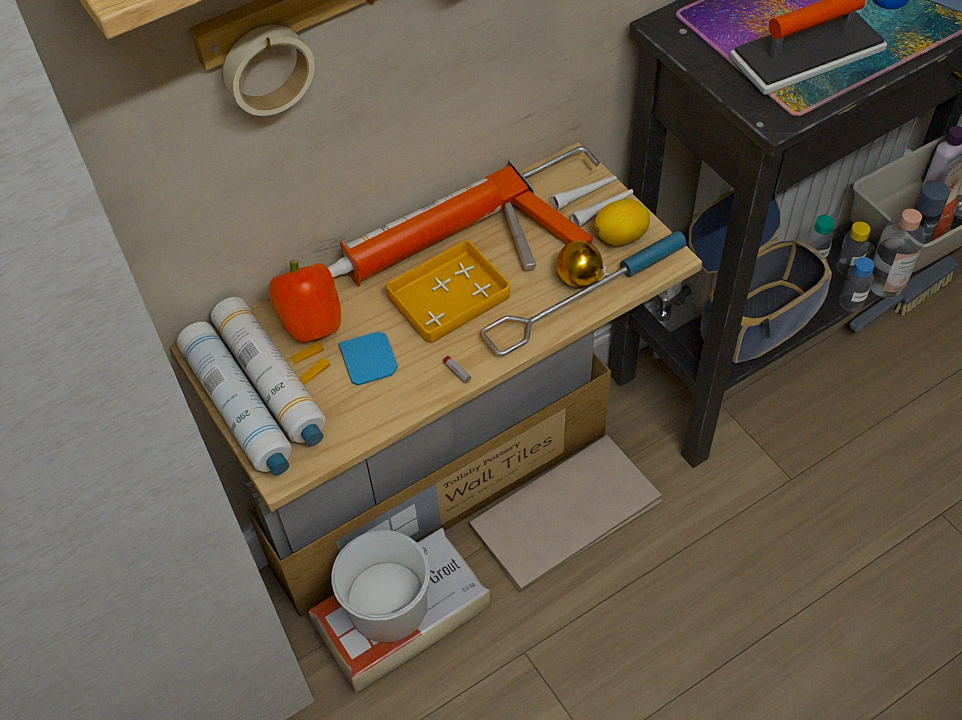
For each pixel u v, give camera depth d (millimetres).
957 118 2181
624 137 1732
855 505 2005
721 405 2133
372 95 1385
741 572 1942
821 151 1516
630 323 2007
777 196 1965
